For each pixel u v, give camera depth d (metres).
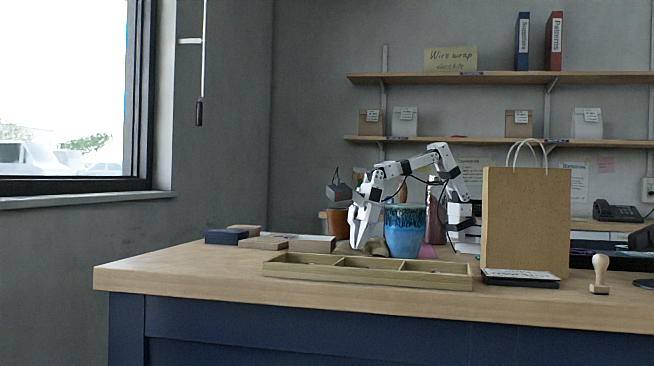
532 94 2.852
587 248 1.316
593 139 2.620
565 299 0.773
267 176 3.131
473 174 2.916
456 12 2.930
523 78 2.686
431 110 2.961
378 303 0.821
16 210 1.275
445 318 0.801
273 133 3.148
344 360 0.876
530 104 2.854
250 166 2.847
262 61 2.980
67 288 1.462
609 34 2.771
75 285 1.494
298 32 3.114
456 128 2.934
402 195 1.318
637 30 2.743
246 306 0.897
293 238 1.203
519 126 2.680
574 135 2.642
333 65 3.072
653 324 0.742
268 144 3.130
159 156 2.021
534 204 0.949
